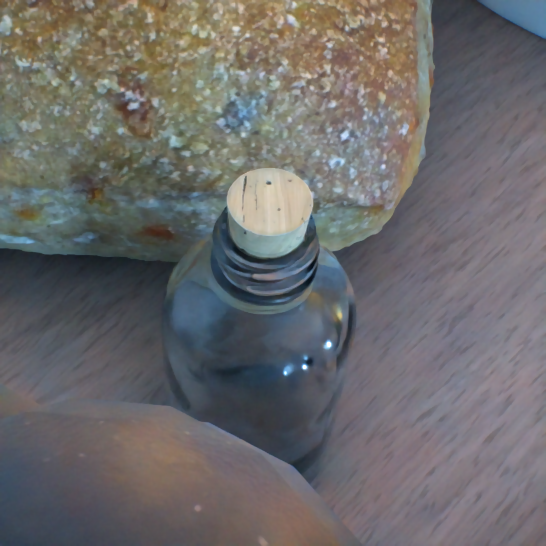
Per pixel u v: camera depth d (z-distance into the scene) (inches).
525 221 13.25
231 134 10.56
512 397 12.05
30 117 10.37
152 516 2.01
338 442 11.67
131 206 10.94
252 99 10.45
